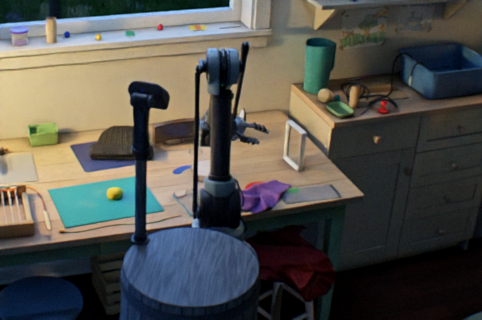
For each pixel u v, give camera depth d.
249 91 3.581
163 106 2.063
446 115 3.452
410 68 3.588
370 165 3.424
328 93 3.405
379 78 3.702
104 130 3.322
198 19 3.504
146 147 2.047
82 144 3.287
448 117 3.460
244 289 1.974
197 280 2.007
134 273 2.030
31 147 3.253
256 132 3.427
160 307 1.930
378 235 3.607
